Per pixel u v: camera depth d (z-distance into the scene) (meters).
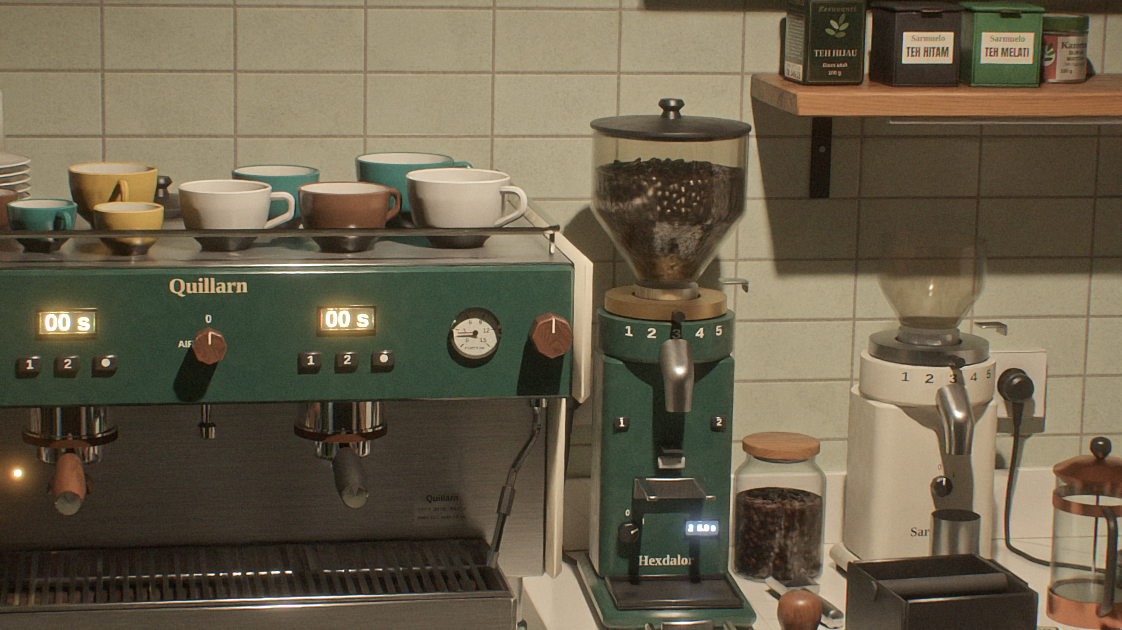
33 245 2.582
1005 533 3.226
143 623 2.520
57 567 2.638
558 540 2.783
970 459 2.997
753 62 3.098
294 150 3.024
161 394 2.542
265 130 3.014
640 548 2.926
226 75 2.995
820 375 3.184
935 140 3.154
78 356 2.518
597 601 2.879
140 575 2.613
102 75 2.971
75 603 2.515
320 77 3.014
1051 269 3.210
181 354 2.538
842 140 3.134
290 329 2.552
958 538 2.920
